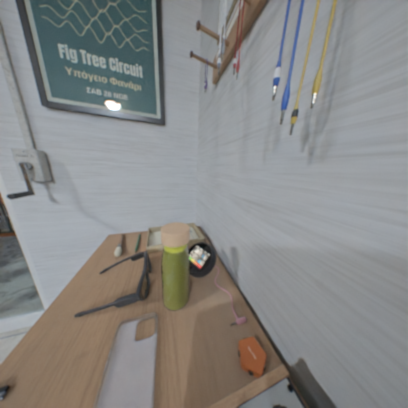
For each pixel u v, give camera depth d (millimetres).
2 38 469
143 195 769
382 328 125
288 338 225
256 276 302
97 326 257
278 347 247
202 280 376
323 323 173
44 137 577
